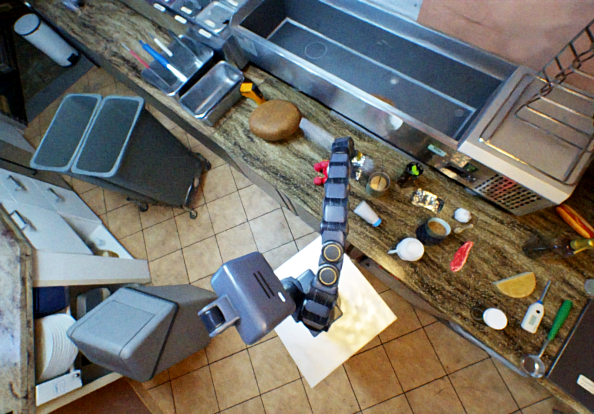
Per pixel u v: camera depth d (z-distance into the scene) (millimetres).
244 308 274
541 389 1483
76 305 1458
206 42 1198
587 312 830
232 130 1238
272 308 286
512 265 914
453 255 948
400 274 950
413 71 1065
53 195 1865
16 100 2709
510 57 836
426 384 1557
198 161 1987
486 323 789
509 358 833
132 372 1098
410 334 1647
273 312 283
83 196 2279
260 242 1953
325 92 1009
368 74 1140
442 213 998
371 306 902
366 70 1148
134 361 1054
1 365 1009
